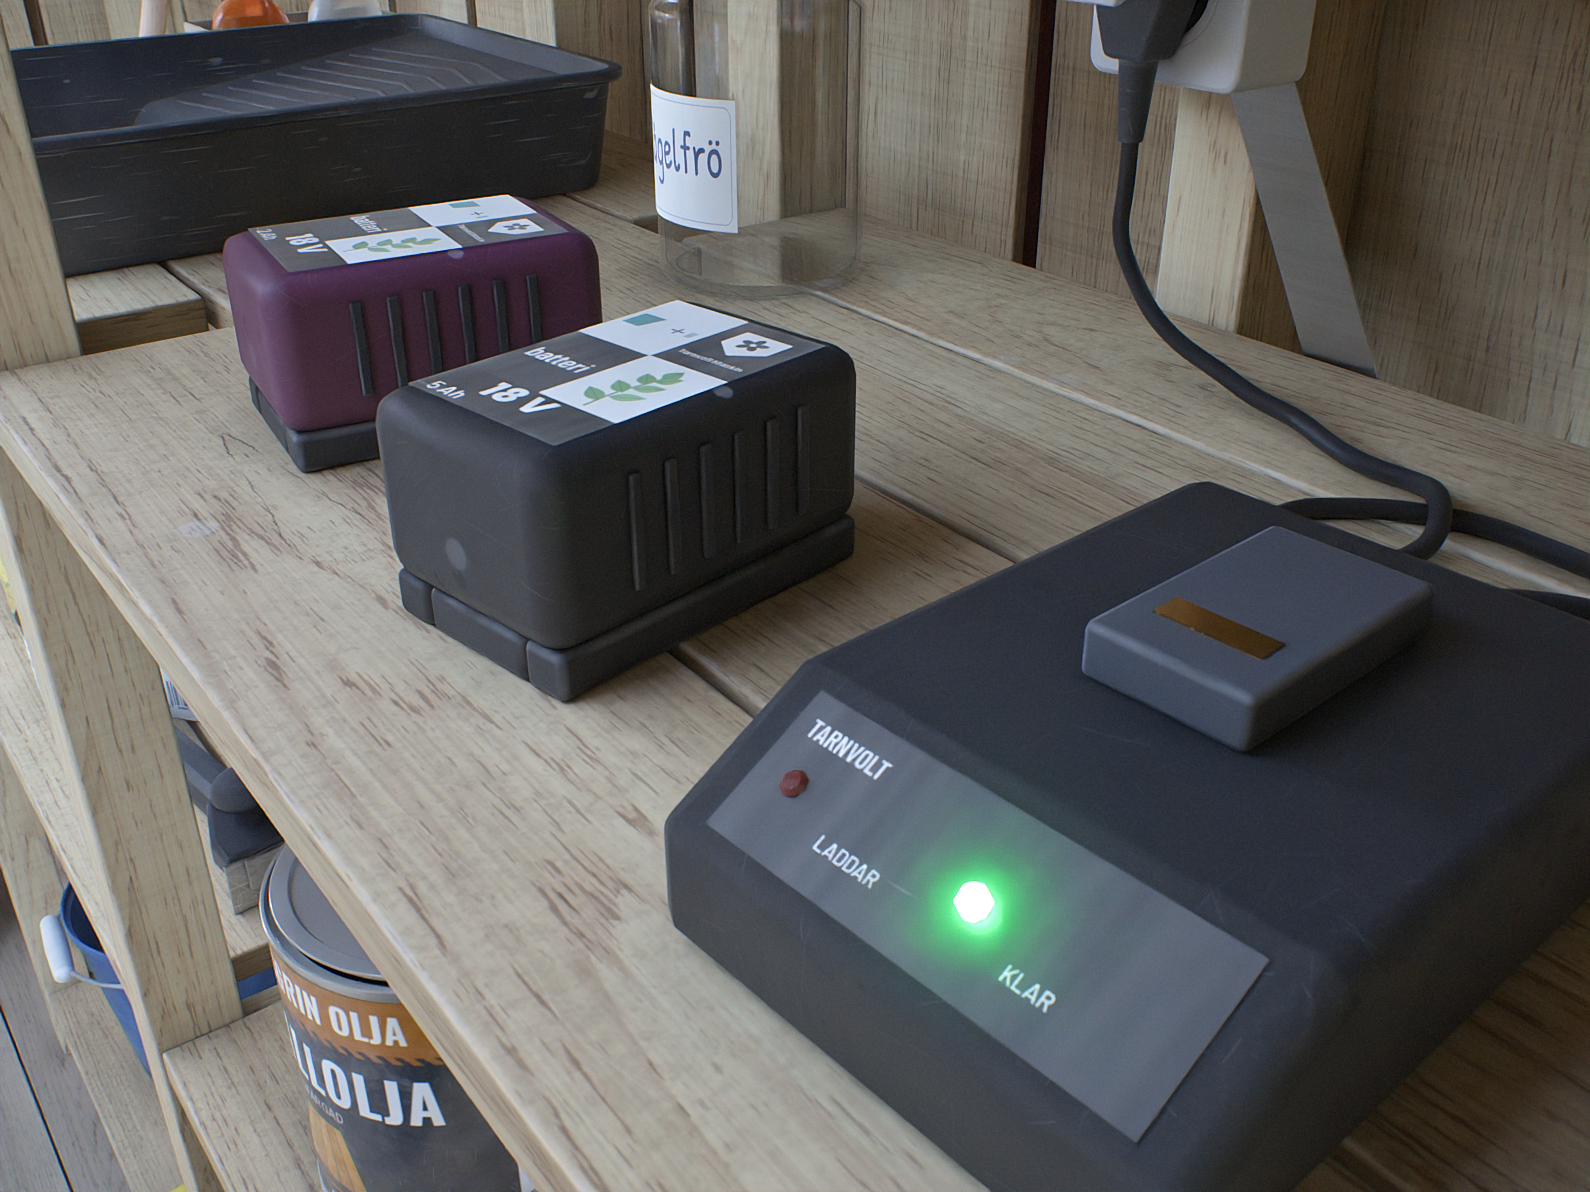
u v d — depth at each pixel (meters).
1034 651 0.298
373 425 0.501
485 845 0.324
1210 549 0.337
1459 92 0.591
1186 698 0.271
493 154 0.788
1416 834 0.247
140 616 0.423
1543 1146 0.252
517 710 0.371
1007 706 0.281
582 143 0.817
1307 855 0.242
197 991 0.752
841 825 0.268
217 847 0.840
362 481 0.491
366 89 0.874
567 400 0.374
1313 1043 0.217
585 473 0.351
